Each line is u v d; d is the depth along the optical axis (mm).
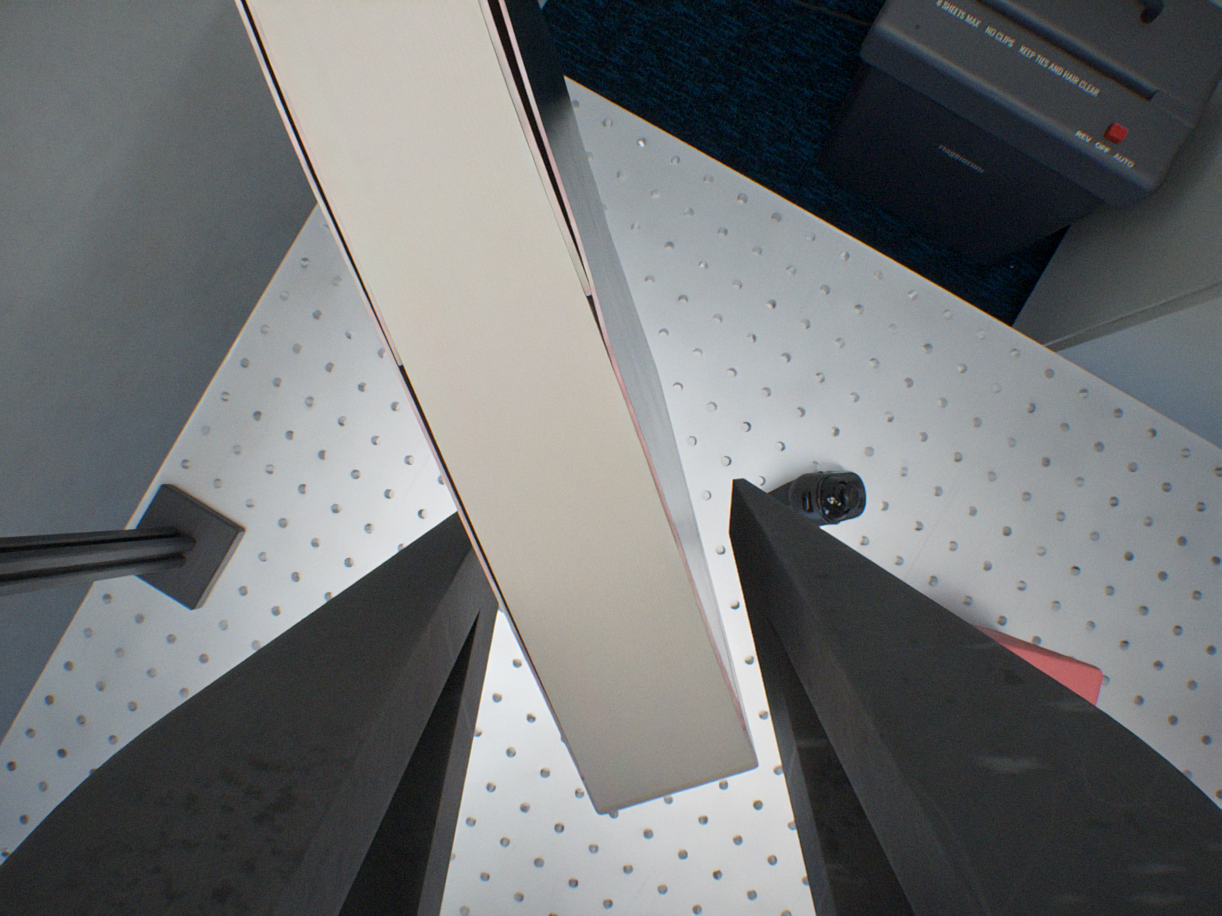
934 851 59
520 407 89
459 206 84
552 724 568
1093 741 65
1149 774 61
